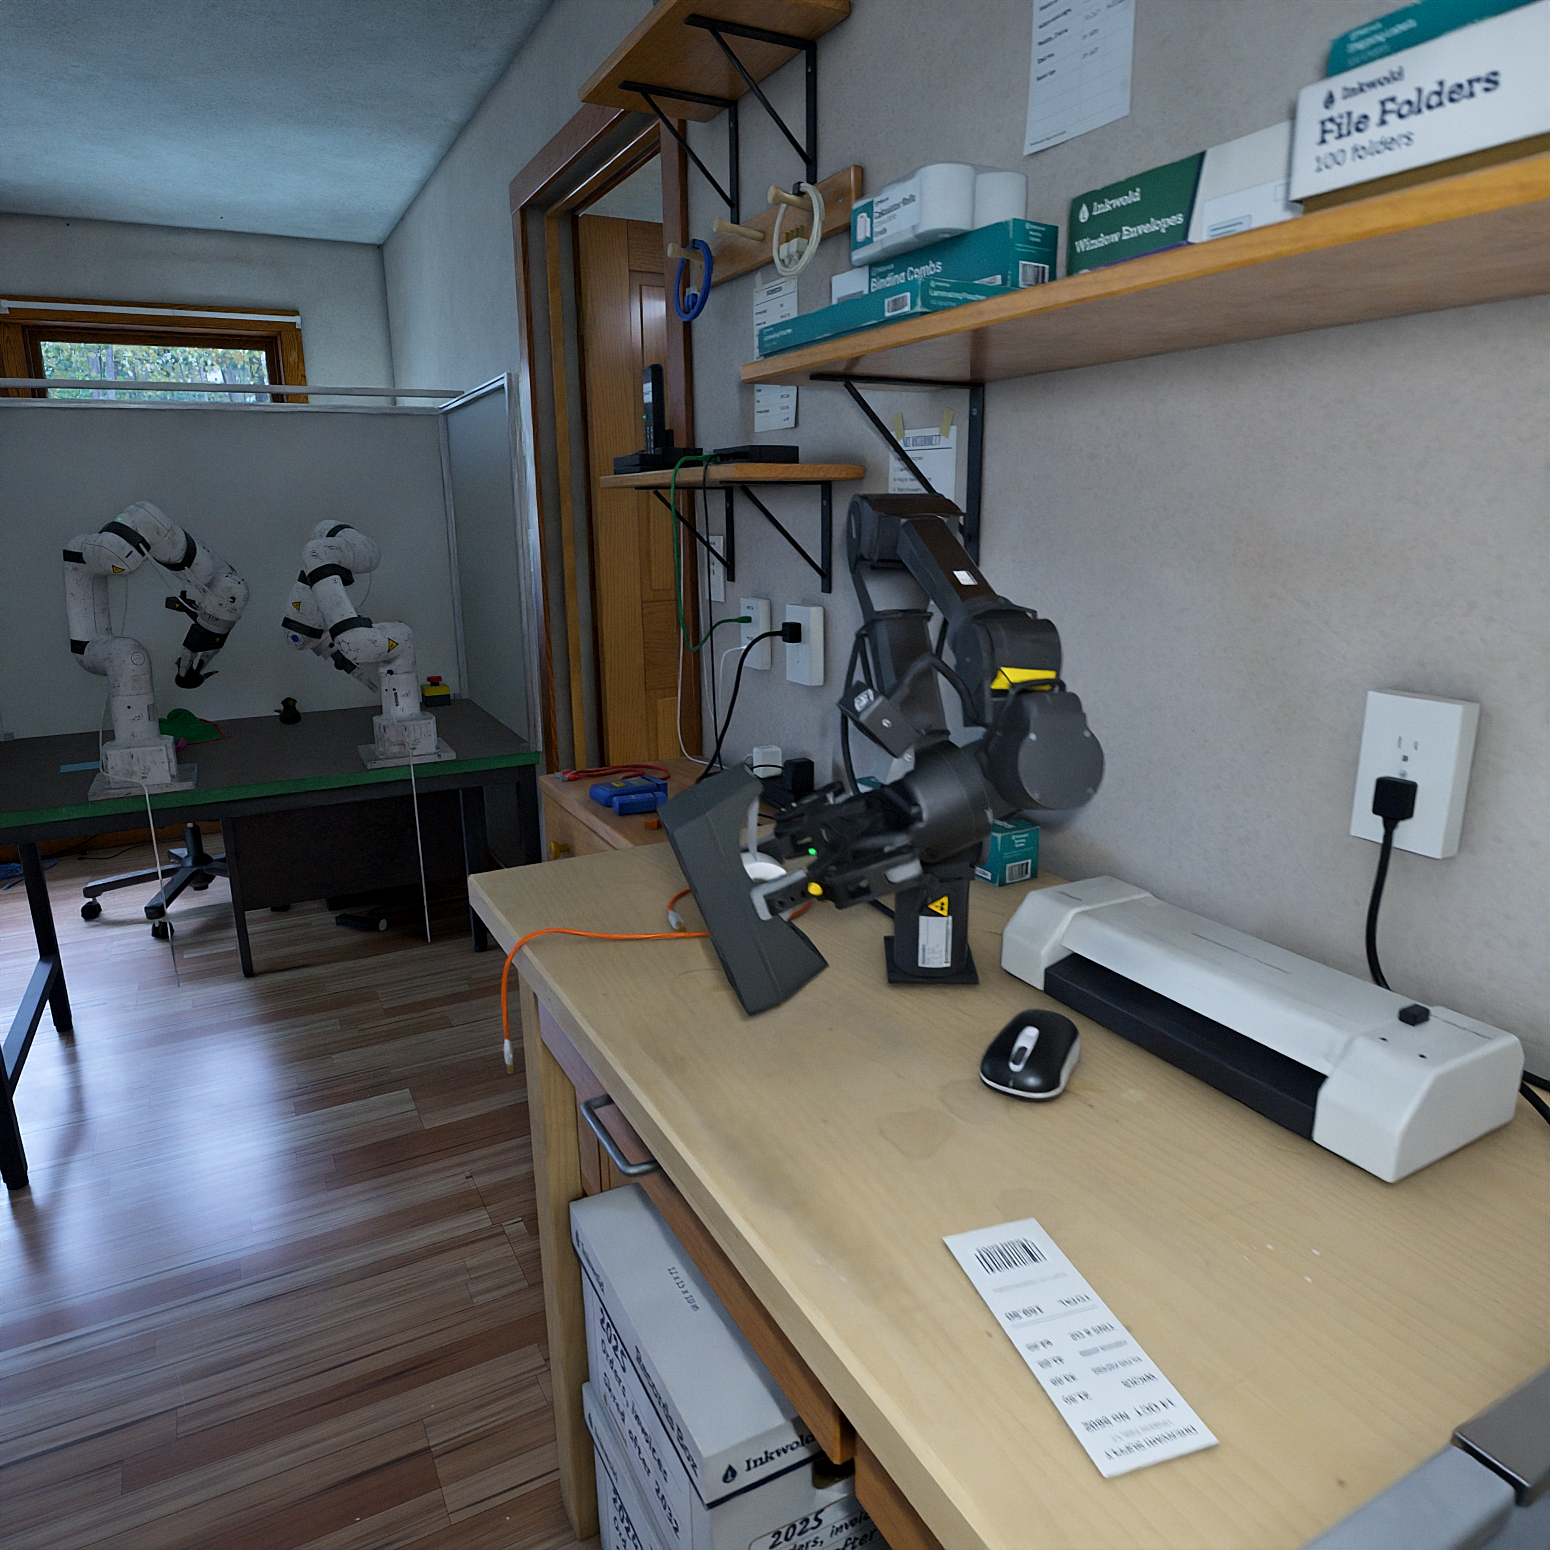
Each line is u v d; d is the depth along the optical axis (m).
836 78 1.372
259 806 2.127
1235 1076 0.715
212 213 3.753
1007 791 0.680
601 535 2.778
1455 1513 0.372
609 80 1.518
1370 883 0.863
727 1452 0.894
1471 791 0.782
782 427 1.607
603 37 2.024
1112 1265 0.567
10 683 2.538
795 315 1.536
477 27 2.349
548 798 1.812
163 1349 1.666
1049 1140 0.681
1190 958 0.787
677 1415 0.936
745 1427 0.913
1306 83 0.820
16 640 2.525
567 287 2.669
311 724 2.694
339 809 3.059
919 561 0.838
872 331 0.942
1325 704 0.878
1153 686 1.039
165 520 2.049
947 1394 0.485
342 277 4.211
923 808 0.685
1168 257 0.655
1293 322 0.803
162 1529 1.362
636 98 1.587
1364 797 0.831
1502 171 0.484
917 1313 0.535
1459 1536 0.365
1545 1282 0.546
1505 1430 0.408
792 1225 0.603
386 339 4.337
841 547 1.508
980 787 0.691
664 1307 1.054
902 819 0.694
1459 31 0.498
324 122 2.904
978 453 1.216
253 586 2.739
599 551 2.786
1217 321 0.799
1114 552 1.061
